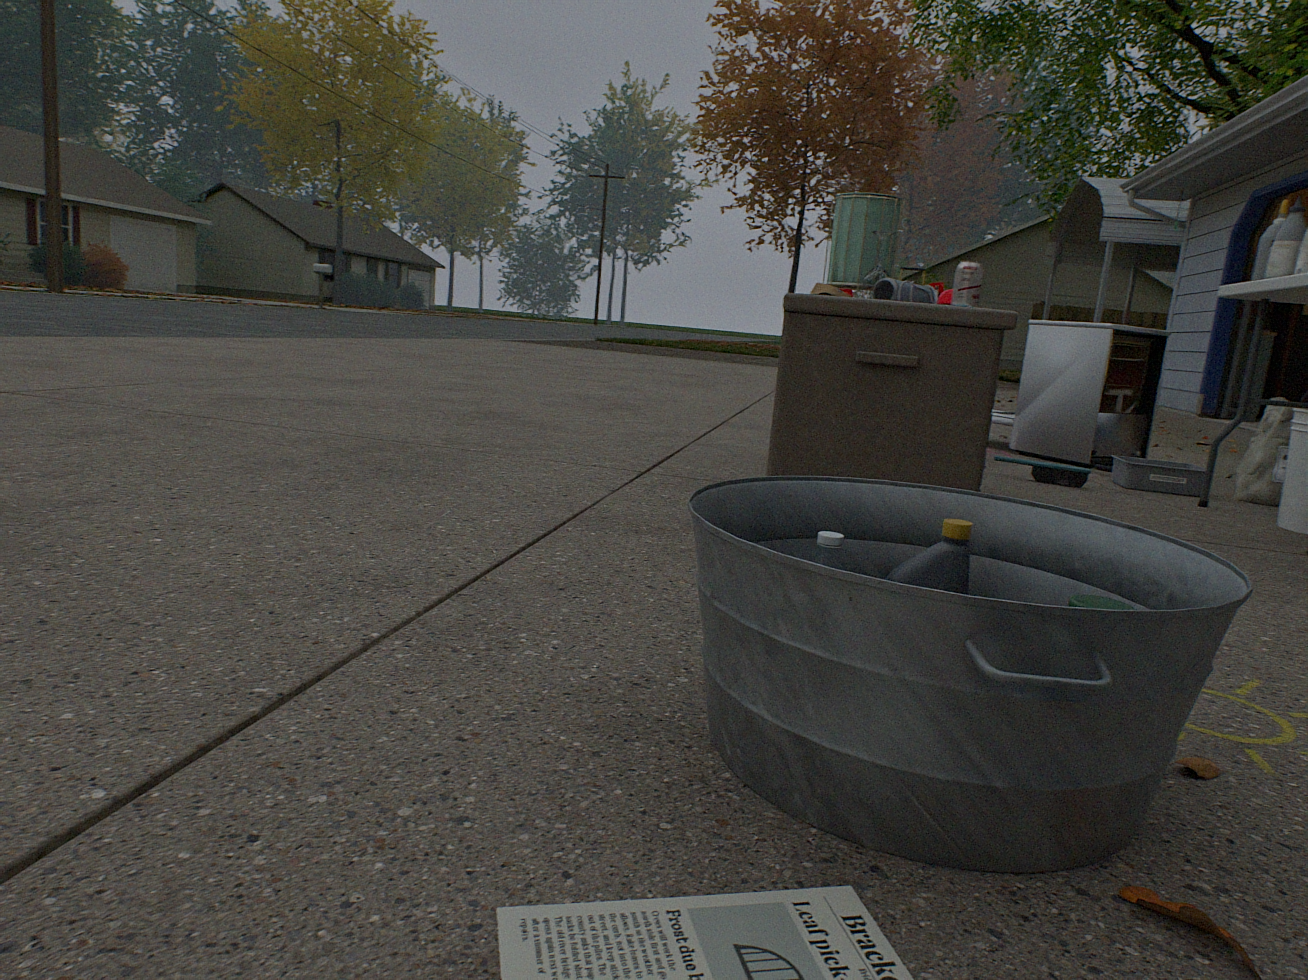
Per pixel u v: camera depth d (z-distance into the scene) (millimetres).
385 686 1037
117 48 38276
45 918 618
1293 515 2668
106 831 721
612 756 919
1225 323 8677
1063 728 723
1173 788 960
